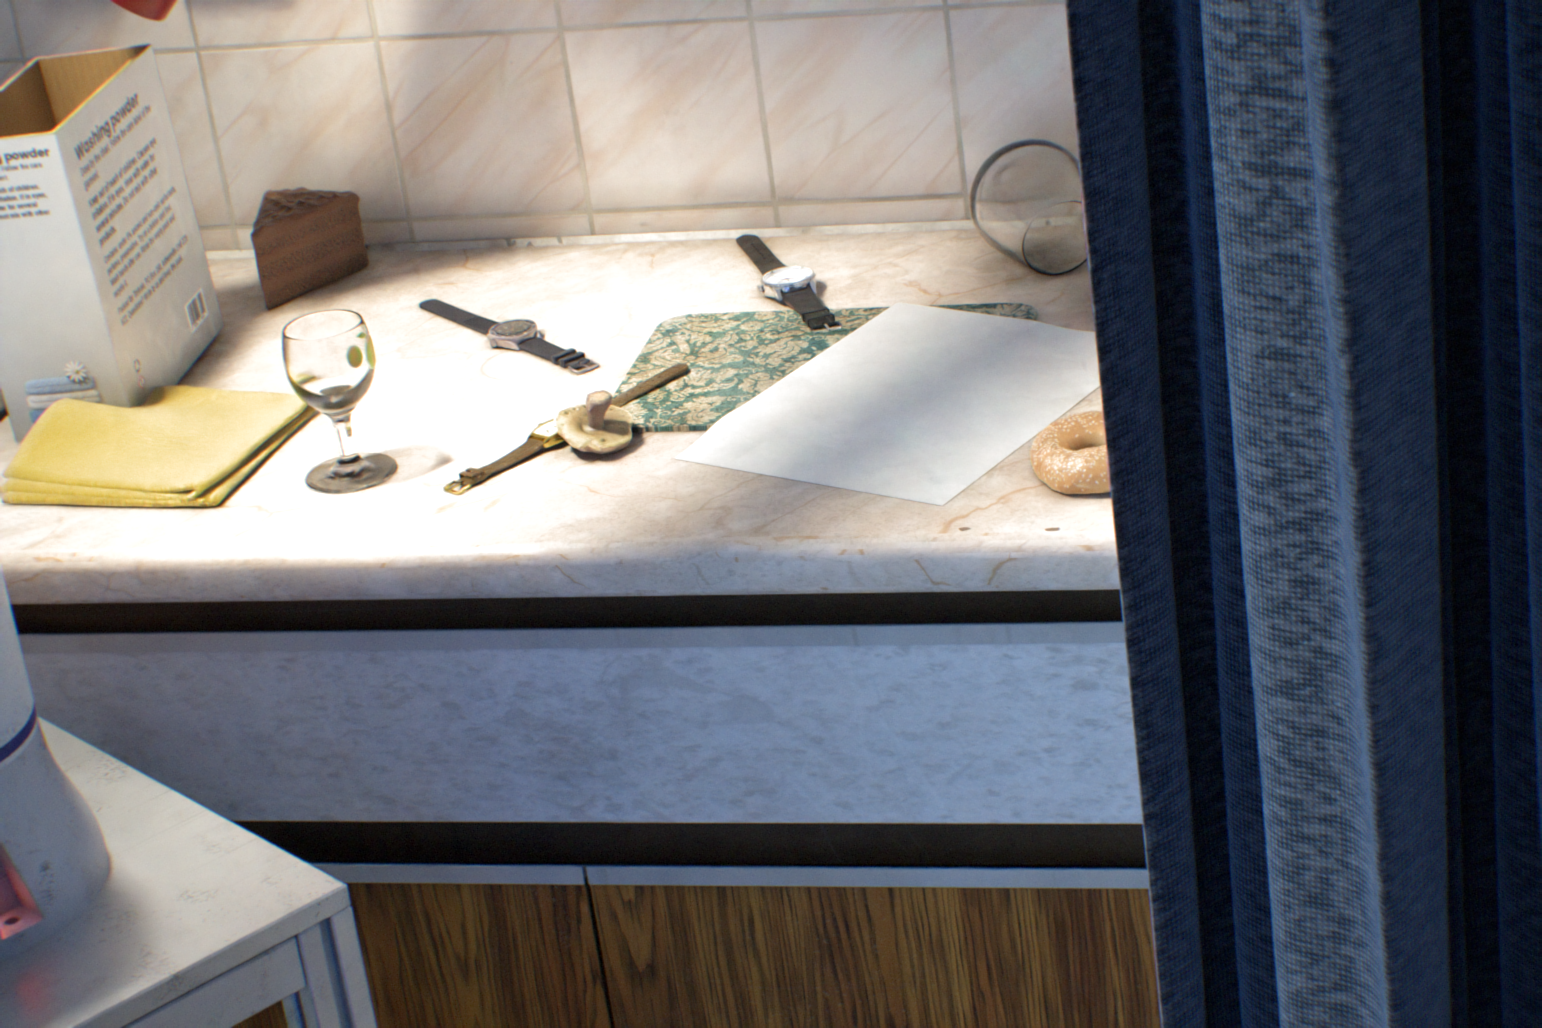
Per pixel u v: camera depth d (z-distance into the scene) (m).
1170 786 1.352
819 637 2.182
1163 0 1.296
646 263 2.627
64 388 2.419
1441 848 1.275
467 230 2.709
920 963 2.281
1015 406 2.278
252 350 2.560
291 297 2.645
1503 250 1.287
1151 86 1.308
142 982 1.943
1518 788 1.379
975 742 2.195
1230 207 1.217
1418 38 1.149
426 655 2.254
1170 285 1.344
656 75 2.616
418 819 2.315
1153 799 1.348
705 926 2.305
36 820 2.001
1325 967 1.326
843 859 2.307
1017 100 2.563
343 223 2.665
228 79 2.694
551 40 2.621
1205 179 1.294
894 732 2.205
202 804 2.348
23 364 2.416
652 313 2.528
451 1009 2.382
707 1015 2.338
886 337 2.414
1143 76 1.303
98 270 2.383
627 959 2.331
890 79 2.577
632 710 2.239
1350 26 1.116
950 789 2.215
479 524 2.218
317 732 2.300
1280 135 1.191
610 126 2.643
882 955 2.285
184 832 2.099
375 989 2.388
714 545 2.150
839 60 2.579
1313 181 1.188
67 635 2.306
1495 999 1.472
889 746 2.210
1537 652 1.276
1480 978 1.463
